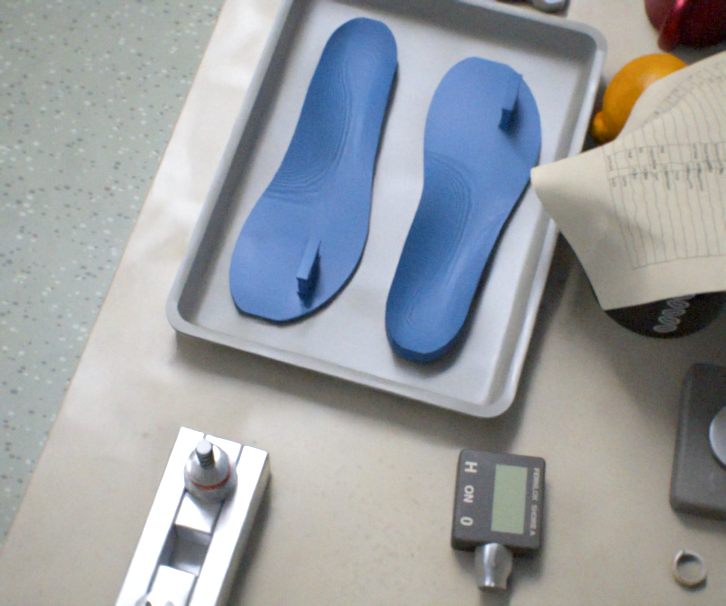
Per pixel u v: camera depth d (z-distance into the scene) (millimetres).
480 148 1046
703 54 1092
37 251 1903
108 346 985
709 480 932
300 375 979
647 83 999
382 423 966
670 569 930
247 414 967
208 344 987
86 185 1945
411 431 964
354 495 945
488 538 911
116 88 2008
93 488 944
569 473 955
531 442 963
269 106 1060
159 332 990
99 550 927
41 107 1993
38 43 2035
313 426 964
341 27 1072
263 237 1013
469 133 1051
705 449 940
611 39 1096
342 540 933
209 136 1054
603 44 1058
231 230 1021
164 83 2013
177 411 967
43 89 2005
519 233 1025
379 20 1097
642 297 890
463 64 1075
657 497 949
